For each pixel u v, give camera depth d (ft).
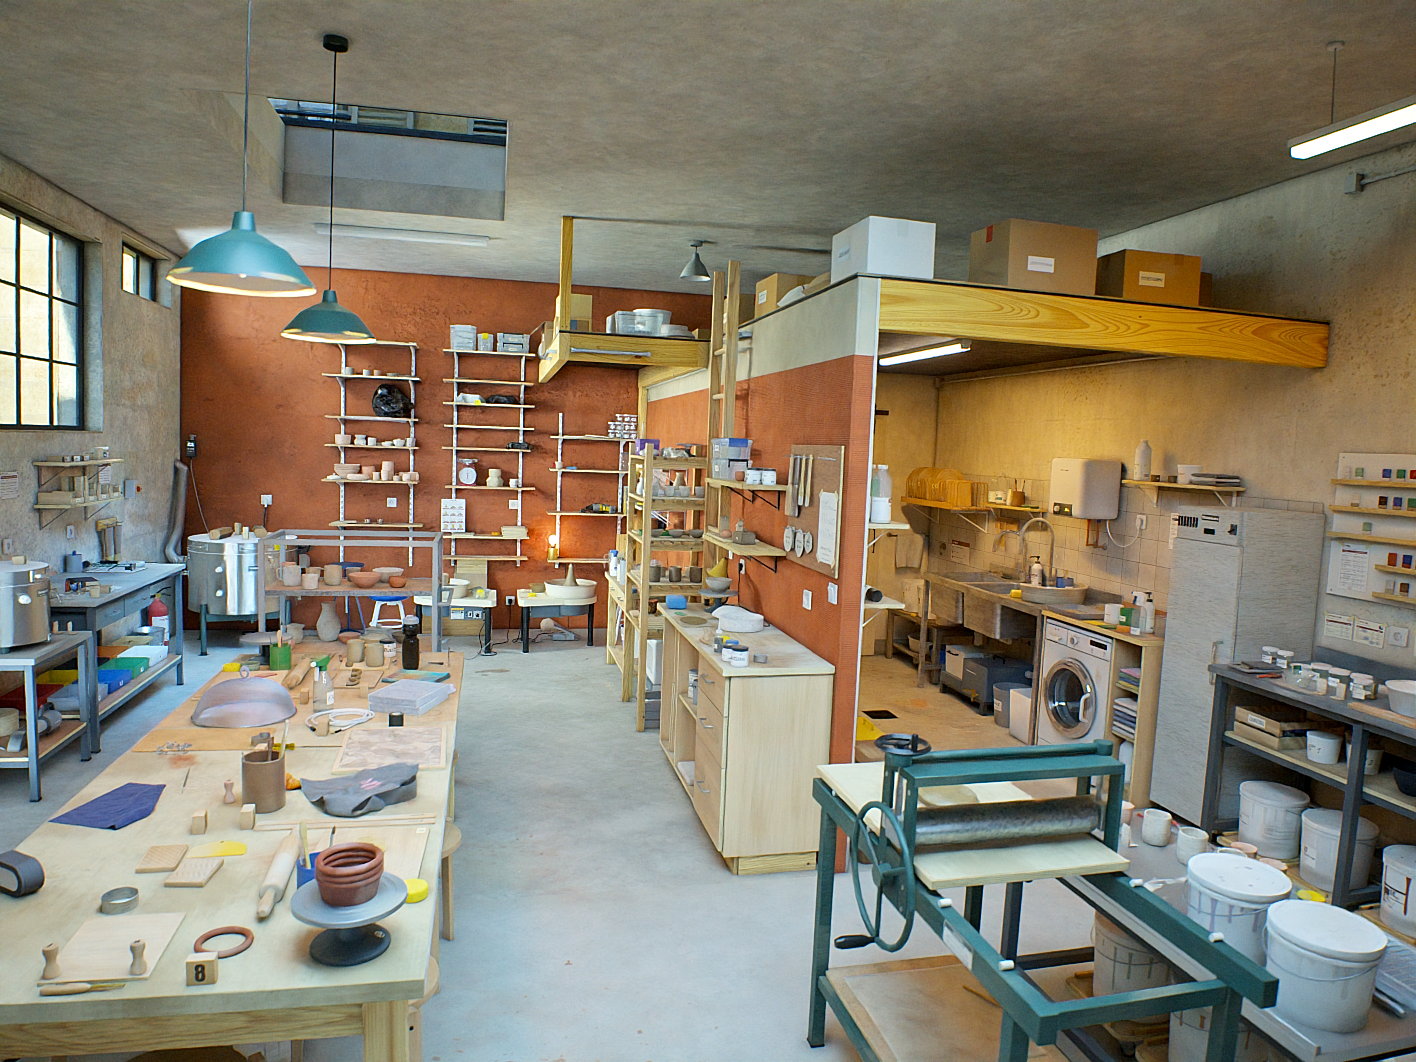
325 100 12.829
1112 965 8.943
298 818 7.710
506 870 12.334
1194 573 14.356
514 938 10.624
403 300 26.609
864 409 12.098
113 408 20.843
